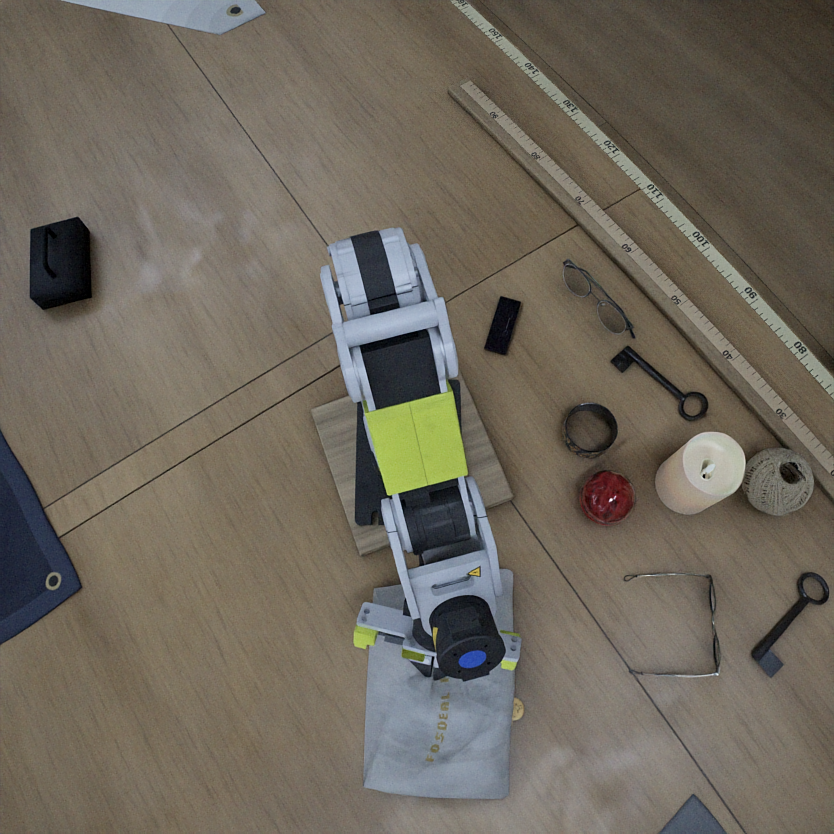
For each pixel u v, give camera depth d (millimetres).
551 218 926
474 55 1040
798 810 662
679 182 1685
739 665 717
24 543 793
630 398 830
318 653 741
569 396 834
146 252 933
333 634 747
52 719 723
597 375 842
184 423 841
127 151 1001
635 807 673
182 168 983
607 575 758
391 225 931
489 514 787
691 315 853
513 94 1008
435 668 674
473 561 527
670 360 846
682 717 701
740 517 774
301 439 828
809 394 823
